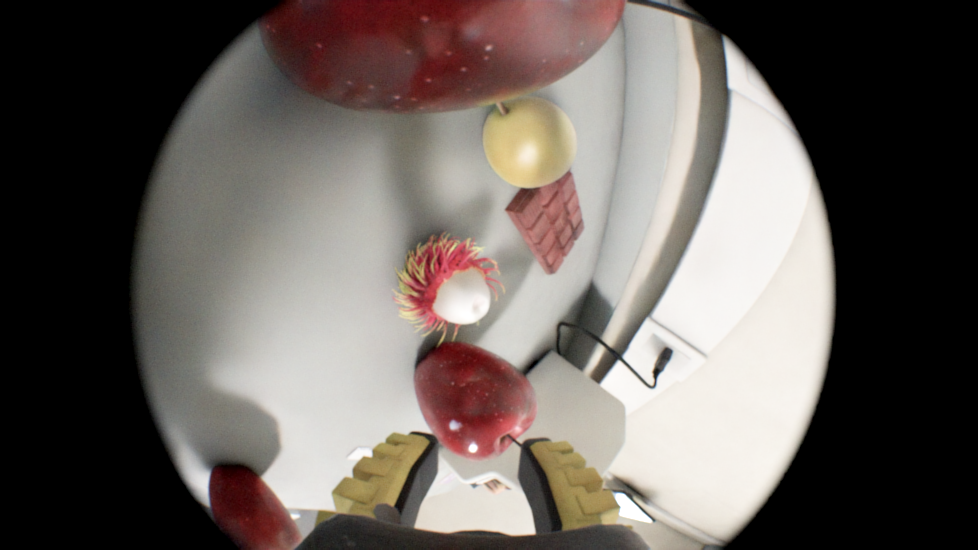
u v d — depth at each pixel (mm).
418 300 115
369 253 100
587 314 452
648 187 229
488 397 123
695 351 242
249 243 59
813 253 67
